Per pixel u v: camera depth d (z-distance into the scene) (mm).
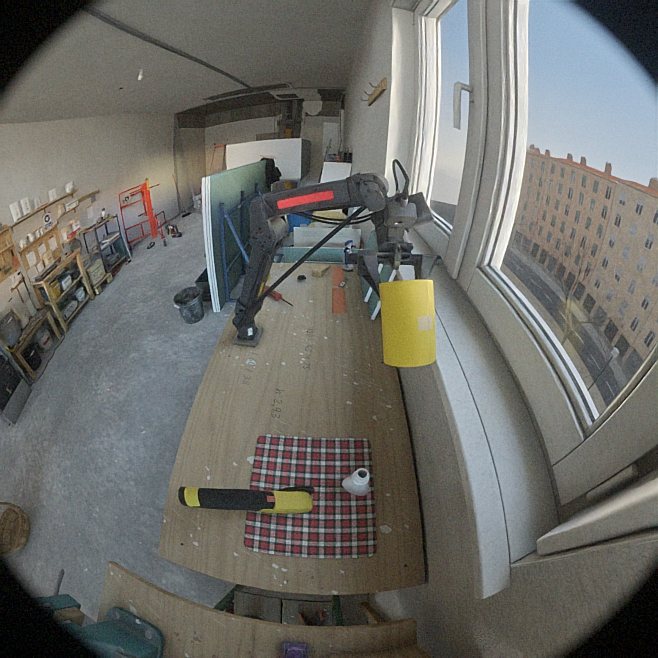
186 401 1455
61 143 1001
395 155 865
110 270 2805
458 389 340
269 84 3049
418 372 577
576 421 176
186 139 4464
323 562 323
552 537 95
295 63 2062
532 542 134
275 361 732
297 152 3339
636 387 88
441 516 336
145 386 1489
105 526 593
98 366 1539
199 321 2090
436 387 468
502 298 374
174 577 538
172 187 4628
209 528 349
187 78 1726
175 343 1859
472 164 387
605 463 103
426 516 394
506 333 360
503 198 352
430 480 423
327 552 341
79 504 600
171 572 557
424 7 237
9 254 787
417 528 377
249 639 124
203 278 2513
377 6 457
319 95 4256
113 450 1033
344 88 3521
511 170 313
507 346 355
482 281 438
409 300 325
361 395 654
